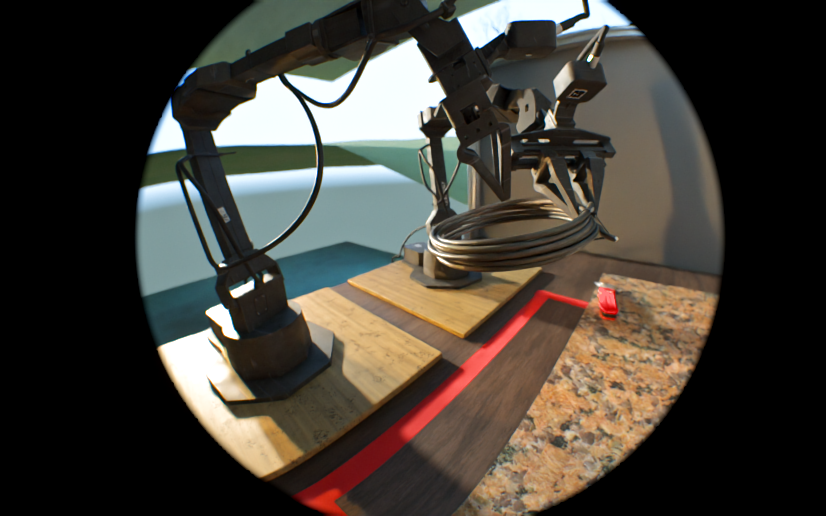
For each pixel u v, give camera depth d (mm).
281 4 1757
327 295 643
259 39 2267
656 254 754
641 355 381
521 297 616
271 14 1871
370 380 366
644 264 762
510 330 491
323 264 3256
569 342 438
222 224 302
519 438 275
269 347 347
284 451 251
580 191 320
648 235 761
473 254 247
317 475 237
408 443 280
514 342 455
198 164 321
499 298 592
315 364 387
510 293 613
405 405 335
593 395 321
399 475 242
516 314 544
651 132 693
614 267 757
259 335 342
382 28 228
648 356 375
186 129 306
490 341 462
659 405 277
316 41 243
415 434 292
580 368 374
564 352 414
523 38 213
